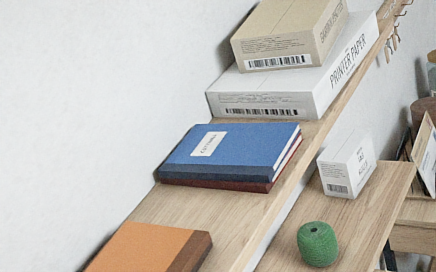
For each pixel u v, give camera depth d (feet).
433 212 5.551
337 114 3.294
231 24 3.805
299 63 3.377
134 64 3.091
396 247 5.902
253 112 3.452
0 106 2.452
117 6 2.975
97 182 2.911
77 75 2.781
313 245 3.838
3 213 2.484
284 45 3.357
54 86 2.674
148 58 3.177
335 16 3.534
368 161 4.497
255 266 4.164
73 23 2.750
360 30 3.563
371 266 3.816
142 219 3.008
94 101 2.874
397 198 4.233
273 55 3.427
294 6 3.593
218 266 2.525
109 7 2.931
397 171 4.477
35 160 2.606
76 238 2.815
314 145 3.075
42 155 2.635
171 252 2.564
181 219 2.894
